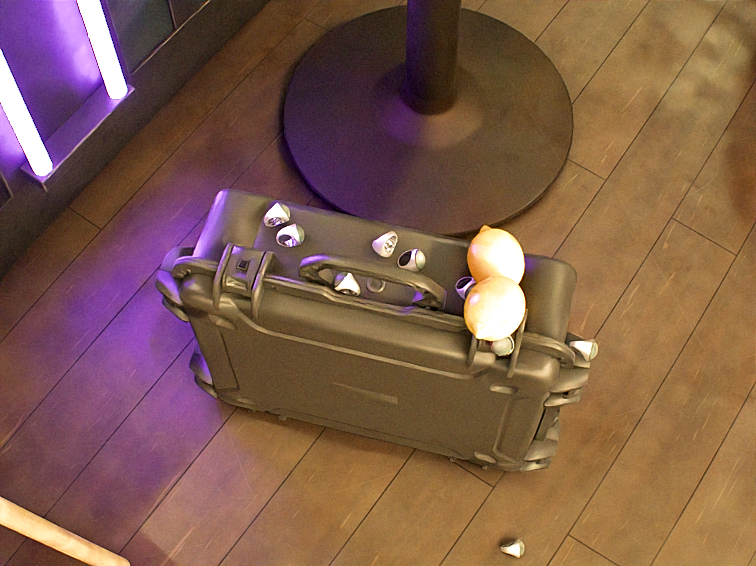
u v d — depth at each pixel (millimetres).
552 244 1581
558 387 1122
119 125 1629
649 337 1506
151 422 1457
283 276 1141
